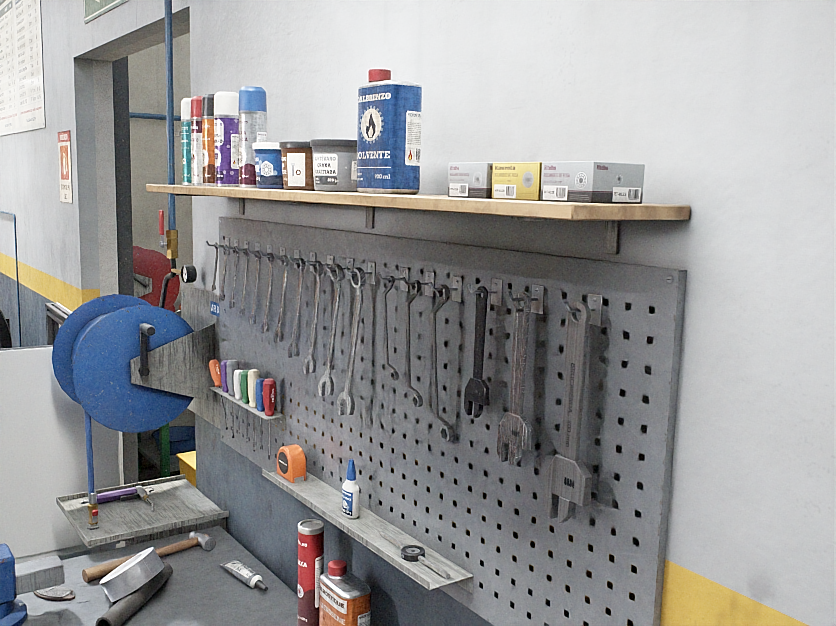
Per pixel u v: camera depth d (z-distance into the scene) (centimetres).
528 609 126.2
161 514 226.5
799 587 91.4
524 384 119.1
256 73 195.1
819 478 88.7
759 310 93.2
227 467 225.9
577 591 117.4
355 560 171.7
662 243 103.4
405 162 128.0
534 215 93.0
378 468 159.1
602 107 109.9
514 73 123.3
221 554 210.1
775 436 92.6
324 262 171.2
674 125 100.8
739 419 96.2
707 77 96.7
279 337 179.6
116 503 233.3
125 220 356.5
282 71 184.2
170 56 228.5
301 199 138.1
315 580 171.1
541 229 120.8
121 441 363.6
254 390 195.6
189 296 240.2
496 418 129.5
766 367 92.9
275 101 188.0
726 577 99.0
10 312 486.1
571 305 110.0
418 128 128.6
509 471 127.8
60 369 227.5
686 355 101.6
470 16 130.6
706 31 96.4
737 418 96.4
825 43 85.2
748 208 93.5
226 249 204.8
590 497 110.2
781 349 91.3
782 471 92.2
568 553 118.4
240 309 197.2
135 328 214.5
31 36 389.4
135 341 215.0
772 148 90.7
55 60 355.9
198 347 223.7
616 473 112.0
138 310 214.3
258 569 202.5
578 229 114.8
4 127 460.9
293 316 184.3
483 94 129.3
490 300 128.8
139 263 386.4
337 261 166.8
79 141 336.8
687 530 103.2
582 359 108.9
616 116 108.1
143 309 215.1
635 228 106.7
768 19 90.1
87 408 210.3
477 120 130.9
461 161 134.8
